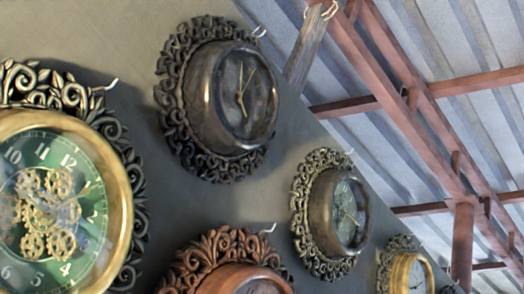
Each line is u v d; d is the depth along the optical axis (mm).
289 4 1771
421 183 2705
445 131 2143
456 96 2189
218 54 772
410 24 1850
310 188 1022
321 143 1162
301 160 1070
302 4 1734
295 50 1209
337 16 1403
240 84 834
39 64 537
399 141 2449
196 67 755
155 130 706
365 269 1221
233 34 885
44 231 453
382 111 2264
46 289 446
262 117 884
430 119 2077
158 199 683
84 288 472
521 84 2081
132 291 597
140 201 615
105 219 541
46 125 463
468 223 2124
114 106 641
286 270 885
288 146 1035
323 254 1017
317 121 1164
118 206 545
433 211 2844
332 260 1040
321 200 1006
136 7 710
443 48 1914
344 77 2073
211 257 716
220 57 775
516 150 2459
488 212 2535
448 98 2152
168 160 719
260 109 882
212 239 732
